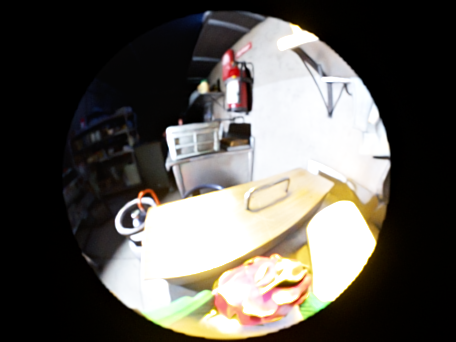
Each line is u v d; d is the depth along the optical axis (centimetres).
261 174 78.7
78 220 47.5
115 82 159.2
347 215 9.5
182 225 15.7
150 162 141.4
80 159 94.1
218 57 76.9
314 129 35.1
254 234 14.1
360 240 5.1
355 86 6.8
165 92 400.3
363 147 11.7
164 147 166.0
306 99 32.9
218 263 10.4
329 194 31.3
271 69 41.0
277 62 35.2
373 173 14.1
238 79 54.3
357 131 17.6
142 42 66.1
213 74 109.8
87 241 49.5
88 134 84.0
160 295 41.4
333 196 29.8
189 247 12.3
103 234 74.4
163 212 18.0
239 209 18.9
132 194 165.1
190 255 11.2
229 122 105.7
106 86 132.0
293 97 38.4
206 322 5.9
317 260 9.5
